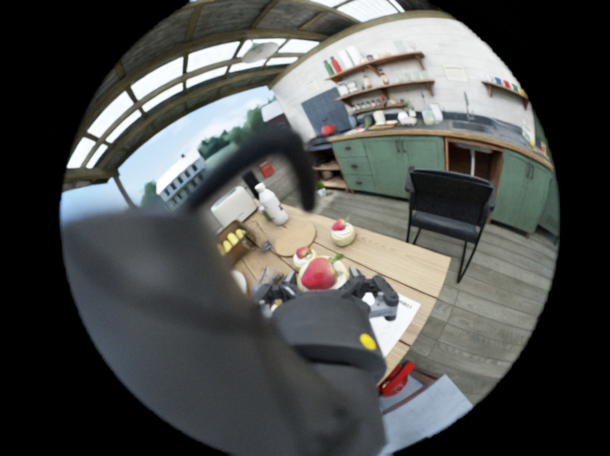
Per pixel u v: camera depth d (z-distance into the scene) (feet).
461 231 2.074
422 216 2.746
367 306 0.354
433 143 3.094
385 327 0.845
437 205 2.316
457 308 2.089
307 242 1.840
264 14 1.274
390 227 4.962
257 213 3.183
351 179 6.653
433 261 1.021
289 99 7.728
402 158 4.220
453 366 1.096
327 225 1.977
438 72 2.125
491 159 2.403
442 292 2.619
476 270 2.339
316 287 0.609
